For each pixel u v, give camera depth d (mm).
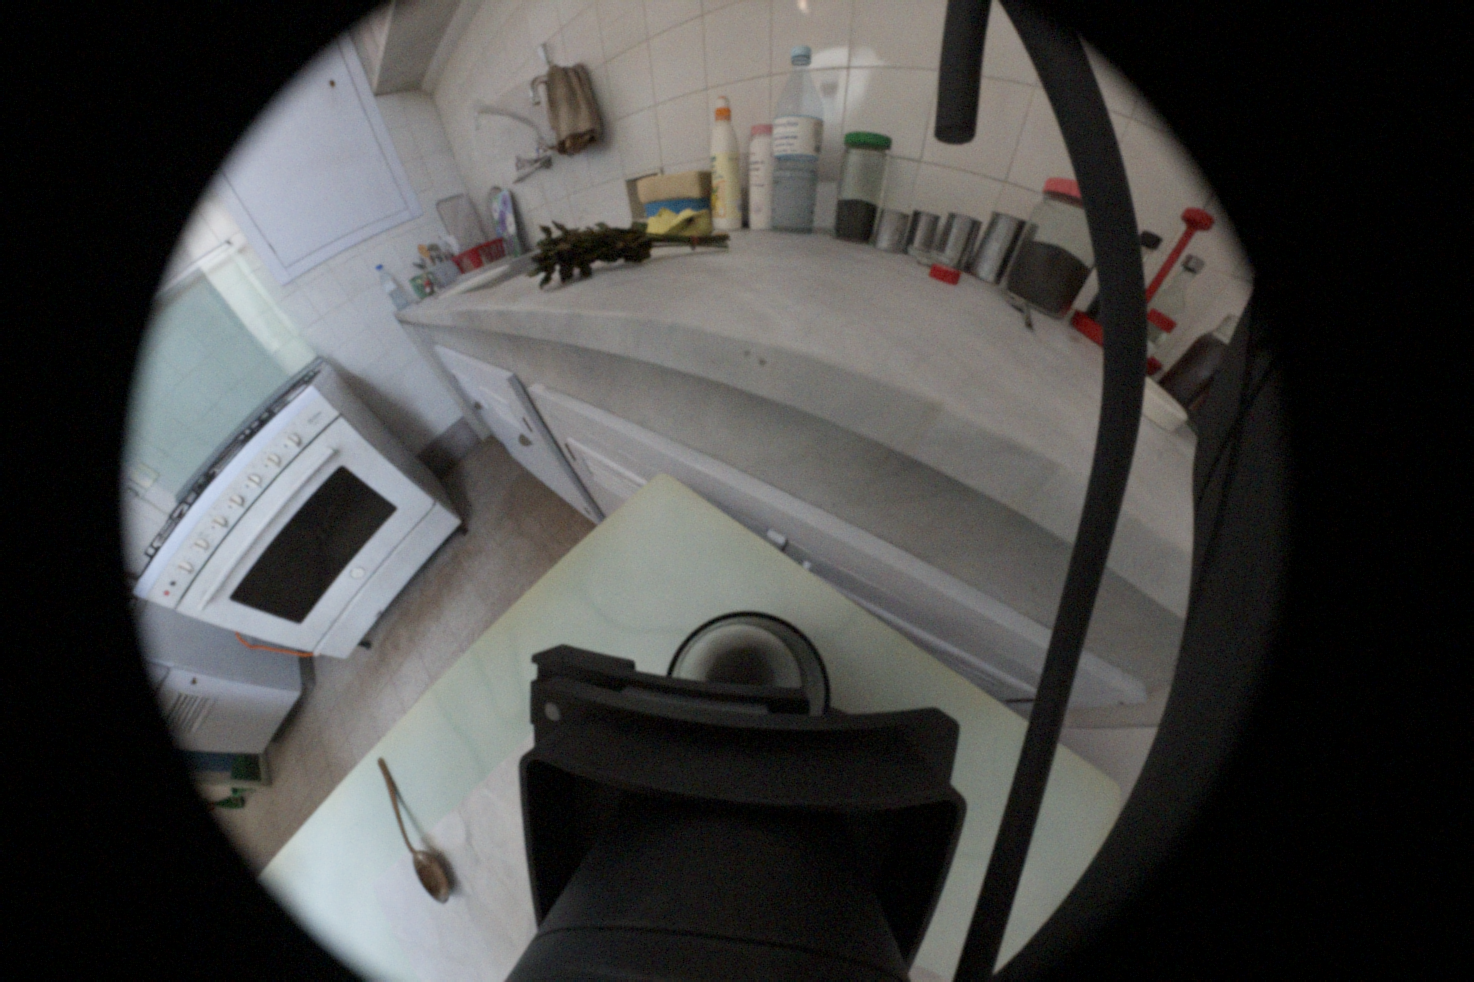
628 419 331
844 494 215
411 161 506
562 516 1178
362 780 104
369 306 709
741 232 433
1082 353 144
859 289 173
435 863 81
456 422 1353
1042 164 151
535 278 314
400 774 117
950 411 89
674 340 148
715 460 283
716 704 64
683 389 237
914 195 307
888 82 184
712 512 260
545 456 697
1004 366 109
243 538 300
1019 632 156
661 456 305
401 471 758
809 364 114
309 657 685
